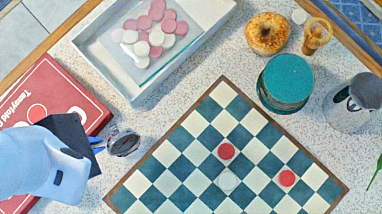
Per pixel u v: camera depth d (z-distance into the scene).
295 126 0.913
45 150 0.576
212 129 0.910
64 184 0.581
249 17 0.969
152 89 0.926
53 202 0.888
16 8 1.812
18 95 0.902
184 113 0.918
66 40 0.967
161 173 0.892
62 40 0.967
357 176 0.887
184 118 0.916
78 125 0.698
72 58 0.957
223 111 0.918
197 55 0.952
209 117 0.915
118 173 0.899
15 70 0.953
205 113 0.917
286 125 0.914
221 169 0.891
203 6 0.973
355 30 1.294
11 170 0.508
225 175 0.880
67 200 0.585
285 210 0.870
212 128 0.910
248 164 0.892
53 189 0.583
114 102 0.932
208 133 0.908
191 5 0.974
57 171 0.578
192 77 0.941
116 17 0.972
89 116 0.889
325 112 0.902
